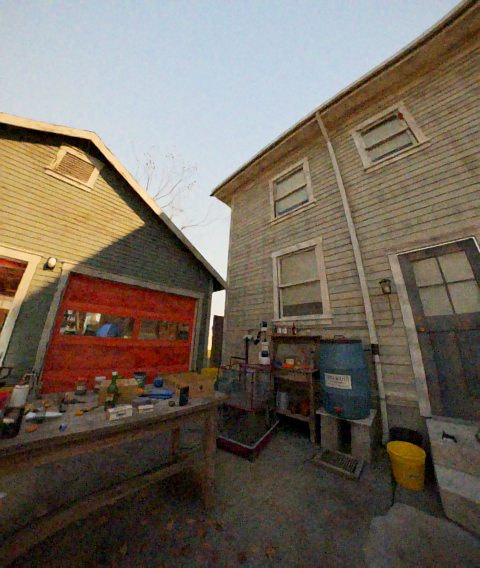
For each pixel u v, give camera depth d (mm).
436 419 1608
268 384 2203
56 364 2274
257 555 807
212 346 4122
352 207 2963
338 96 3091
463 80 2135
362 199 2870
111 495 929
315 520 1004
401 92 2746
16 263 2194
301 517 1030
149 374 3196
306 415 2196
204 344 4113
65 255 2541
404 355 2009
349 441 1950
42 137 2482
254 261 4274
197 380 1640
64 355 2369
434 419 1619
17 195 2180
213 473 1181
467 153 1971
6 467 554
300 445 1921
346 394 1806
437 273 2038
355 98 3053
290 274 3642
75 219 2721
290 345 3091
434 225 2102
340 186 3097
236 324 4129
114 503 1045
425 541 843
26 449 574
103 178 3163
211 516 1029
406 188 2435
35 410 796
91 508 837
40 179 2414
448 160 2114
